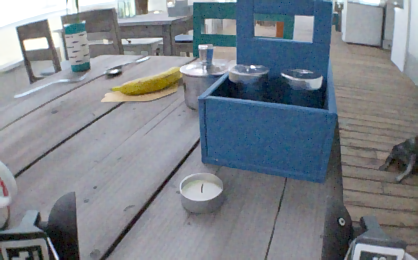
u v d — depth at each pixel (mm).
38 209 234
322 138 240
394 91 2695
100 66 715
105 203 246
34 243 74
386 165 1486
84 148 336
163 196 254
